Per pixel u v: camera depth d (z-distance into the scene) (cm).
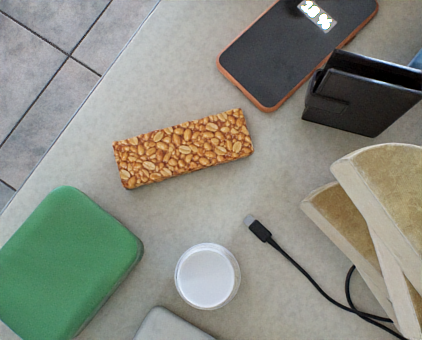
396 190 32.6
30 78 124.8
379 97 35.9
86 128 45.7
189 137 44.0
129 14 127.5
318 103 39.8
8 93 124.1
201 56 46.8
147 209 44.3
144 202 44.4
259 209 44.2
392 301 36.9
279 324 42.4
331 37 45.9
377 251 37.4
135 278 43.3
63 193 38.6
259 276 43.2
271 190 44.5
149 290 43.1
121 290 43.1
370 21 47.2
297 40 45.9
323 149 45.1
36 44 126.3
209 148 43.7
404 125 45.4
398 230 32.2
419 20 47.2
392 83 36.3
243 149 43.7
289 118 45.6
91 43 126.2
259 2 47.7
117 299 43.0
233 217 44.1
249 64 45.6
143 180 43.3
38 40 126.5
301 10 46.4
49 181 44.9
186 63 46.7
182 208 44.3
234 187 44.6
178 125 44.2
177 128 44.1
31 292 37.5
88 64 125.2
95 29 126.9
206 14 47.5
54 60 125.5
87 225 38.3
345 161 32.8
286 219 44.0
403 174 33.0
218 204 44.3
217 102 46.0
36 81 124.6
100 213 38.3
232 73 45.4
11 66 125.4
